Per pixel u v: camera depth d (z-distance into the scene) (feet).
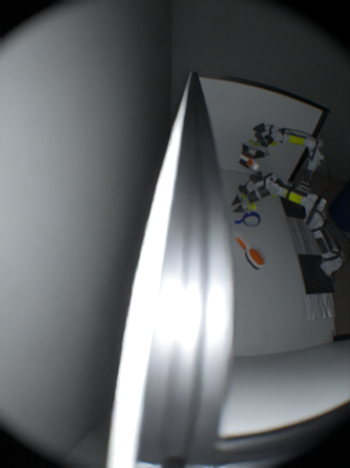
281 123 2.627
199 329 0.189
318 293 2.068
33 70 0.571
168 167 0.334
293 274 2.404
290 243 2.744
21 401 0.594
